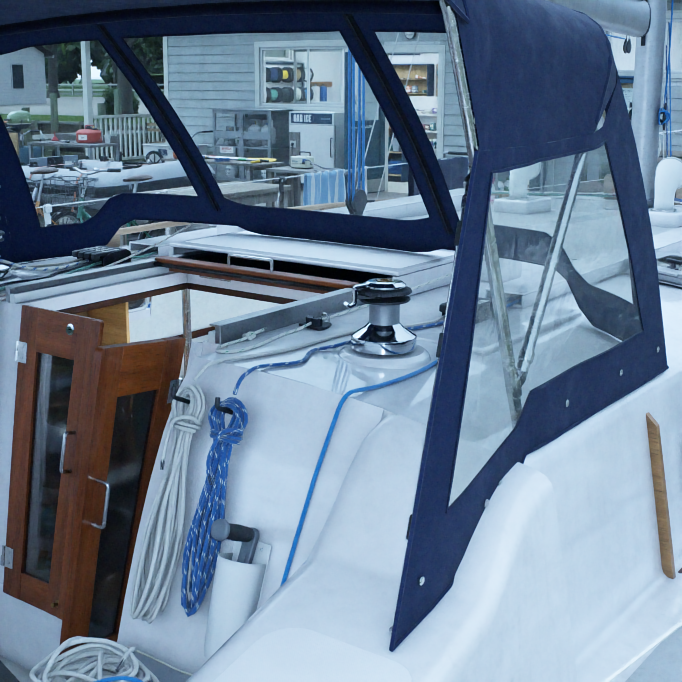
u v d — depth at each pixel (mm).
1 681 882
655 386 2675
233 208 3938
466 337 1867
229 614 2287
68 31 3510
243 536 2303
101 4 3156
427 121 19648
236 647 1844
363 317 3015
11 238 4254
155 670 2381
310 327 2875
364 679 1729
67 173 11902
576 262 3676
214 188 3907
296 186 13638
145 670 2239
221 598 2293
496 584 1899
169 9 3133
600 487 2397
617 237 4698
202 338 5917
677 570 2693
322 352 2654
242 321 2760
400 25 2779
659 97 5893
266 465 2385
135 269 3590
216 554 2394
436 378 1811
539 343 2845
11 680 889
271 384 2441
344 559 2043
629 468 2524
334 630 1855
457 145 15658
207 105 18409
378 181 16395
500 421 2288
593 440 2377
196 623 2420
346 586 1968
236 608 2289
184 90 18673
